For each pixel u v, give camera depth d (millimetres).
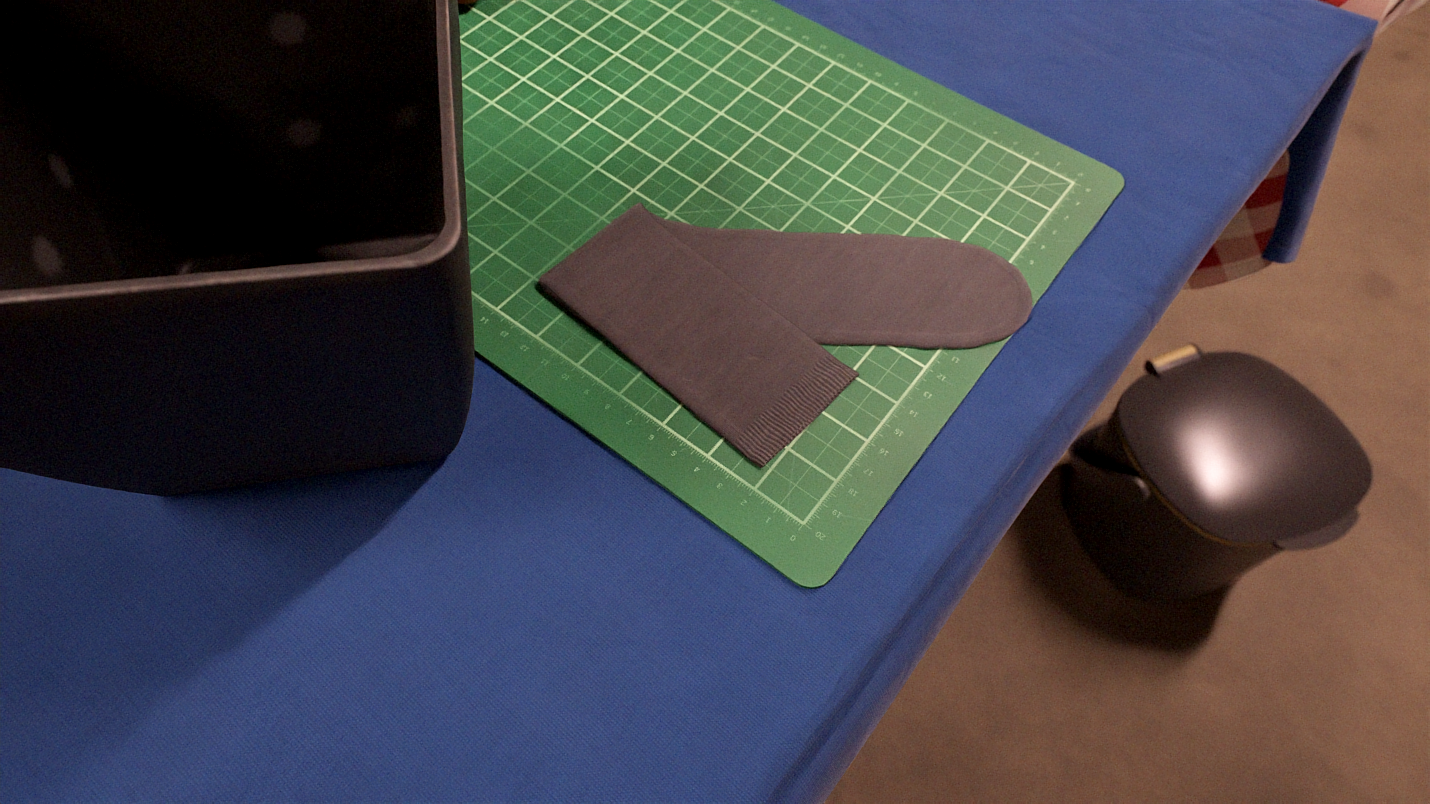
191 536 389
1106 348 457
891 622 379
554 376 434
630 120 528
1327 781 1073
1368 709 1117
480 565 386
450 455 413
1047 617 1155
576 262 464
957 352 450
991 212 500
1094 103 552
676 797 342
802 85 549
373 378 310
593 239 473
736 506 402
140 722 351
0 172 372
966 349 451
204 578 380
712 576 387
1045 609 1160
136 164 427
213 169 432
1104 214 505
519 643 369
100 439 323
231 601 375
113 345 269
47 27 382
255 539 389
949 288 468
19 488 398
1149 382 1074
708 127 528
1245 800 1057
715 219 491
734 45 566
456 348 303
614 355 442
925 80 555
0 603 373
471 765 345
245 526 392
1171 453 1018
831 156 519
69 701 354
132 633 368
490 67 547
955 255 480
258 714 353
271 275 252
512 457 413
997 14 594
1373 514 1250
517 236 479
